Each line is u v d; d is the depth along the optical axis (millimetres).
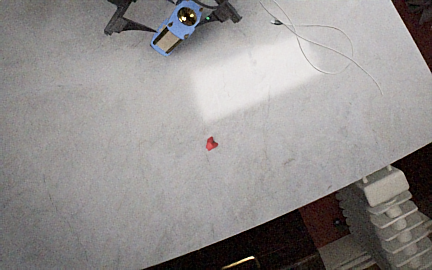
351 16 729
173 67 692
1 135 639
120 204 590
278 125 644
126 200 593
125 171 614
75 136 639
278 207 586
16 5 755
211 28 724
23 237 563
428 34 1519
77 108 661
